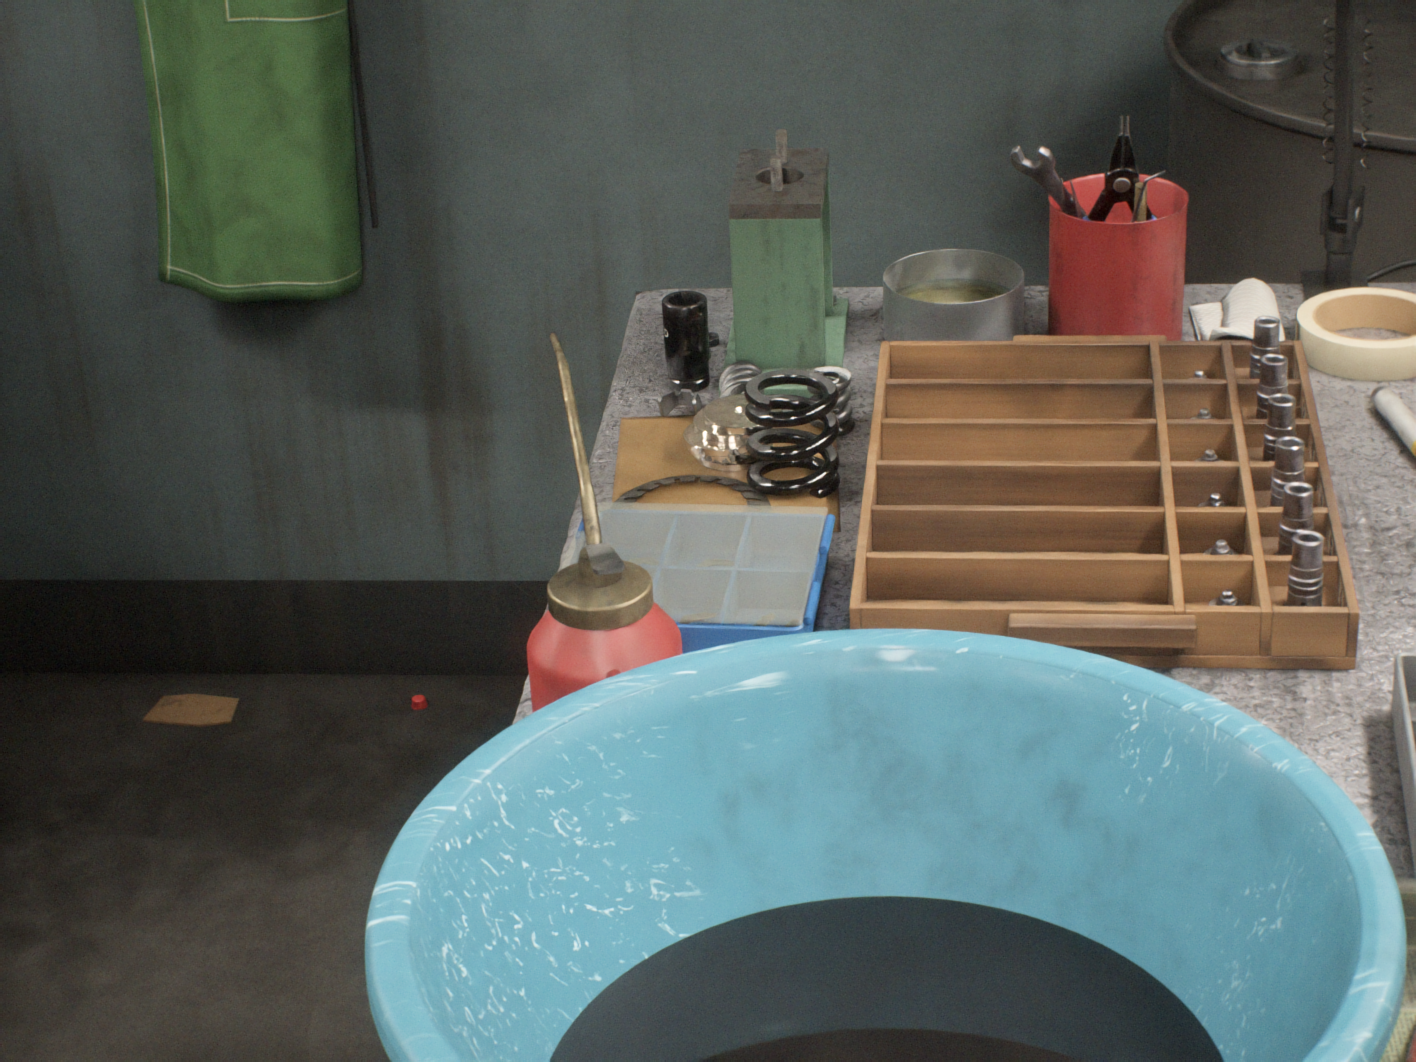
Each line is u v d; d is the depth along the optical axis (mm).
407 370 3086
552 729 1103
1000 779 1144
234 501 3187
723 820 1147
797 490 1662
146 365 3113
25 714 3240
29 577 3262
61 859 2965
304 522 3192
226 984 2753
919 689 1149
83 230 3040
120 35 2927
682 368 1808
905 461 1632
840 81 2879
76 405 3146
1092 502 1627
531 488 3143
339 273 2904
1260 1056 1024
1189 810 1093
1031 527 1574
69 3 2916
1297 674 1463
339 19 2810
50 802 3067
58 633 3296
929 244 2957
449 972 1016
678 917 1140
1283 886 1041
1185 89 2444
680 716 1137
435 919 1022
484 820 1070
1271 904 1046
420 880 1016
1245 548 1557
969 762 1148
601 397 3080
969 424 1676
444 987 1004
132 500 3199
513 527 3169
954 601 1535
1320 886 1016
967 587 1531
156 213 3022
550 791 1102
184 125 2900
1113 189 1781
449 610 3230
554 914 1096
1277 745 1062
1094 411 1726
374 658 3272
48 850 2982
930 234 2951
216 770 3110
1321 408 1750
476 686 3247
